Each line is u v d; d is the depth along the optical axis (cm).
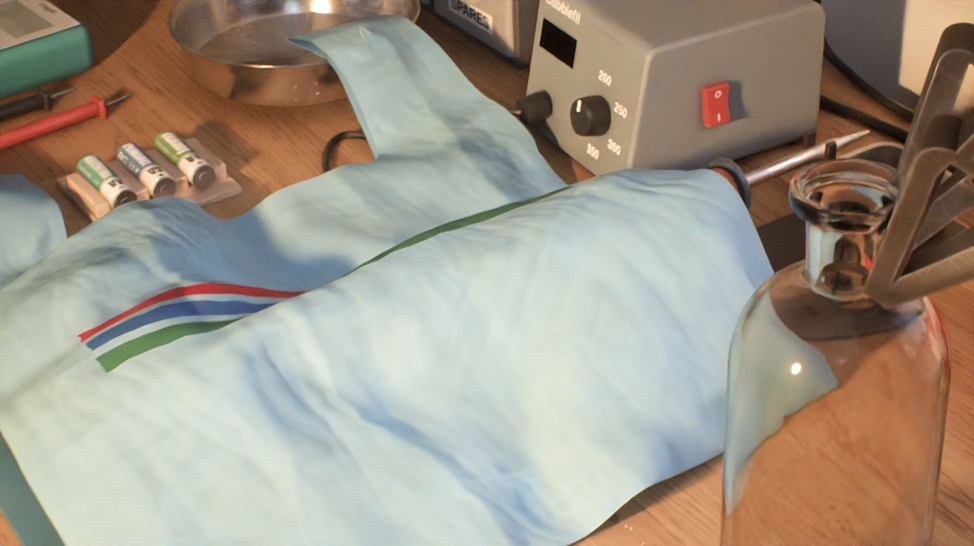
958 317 92.6
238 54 117.1
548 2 106.8
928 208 57.9
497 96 114.0
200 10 118.3
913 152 63.0
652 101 100.8
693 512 80.8
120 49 121.2
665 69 100.2
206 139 110.5
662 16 102.7
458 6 120.2
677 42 100.0
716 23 101.7
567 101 106.5
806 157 93.3
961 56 60.9
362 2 120.7
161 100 114.9
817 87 106.2
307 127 111.4
